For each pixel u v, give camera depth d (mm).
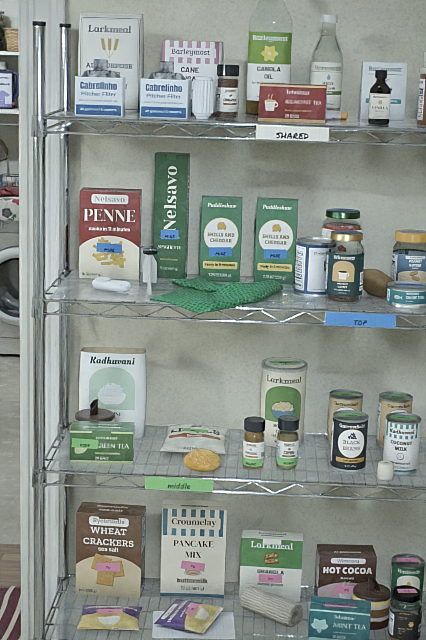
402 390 2825
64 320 2776
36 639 2615
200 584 2827
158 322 2816
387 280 2543
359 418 2576
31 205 2757
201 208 2648
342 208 2664
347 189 2730
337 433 2568
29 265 2787
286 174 2729
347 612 2624
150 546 2937
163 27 2672
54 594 2960
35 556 2576
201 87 2386
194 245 2774
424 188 2722
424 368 2811
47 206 2753
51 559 2941
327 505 2894
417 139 2699
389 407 2707
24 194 2748
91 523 2791
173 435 2688
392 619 2634
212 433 2697
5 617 3874
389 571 2923
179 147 2727
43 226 2426
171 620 2673
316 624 2639
